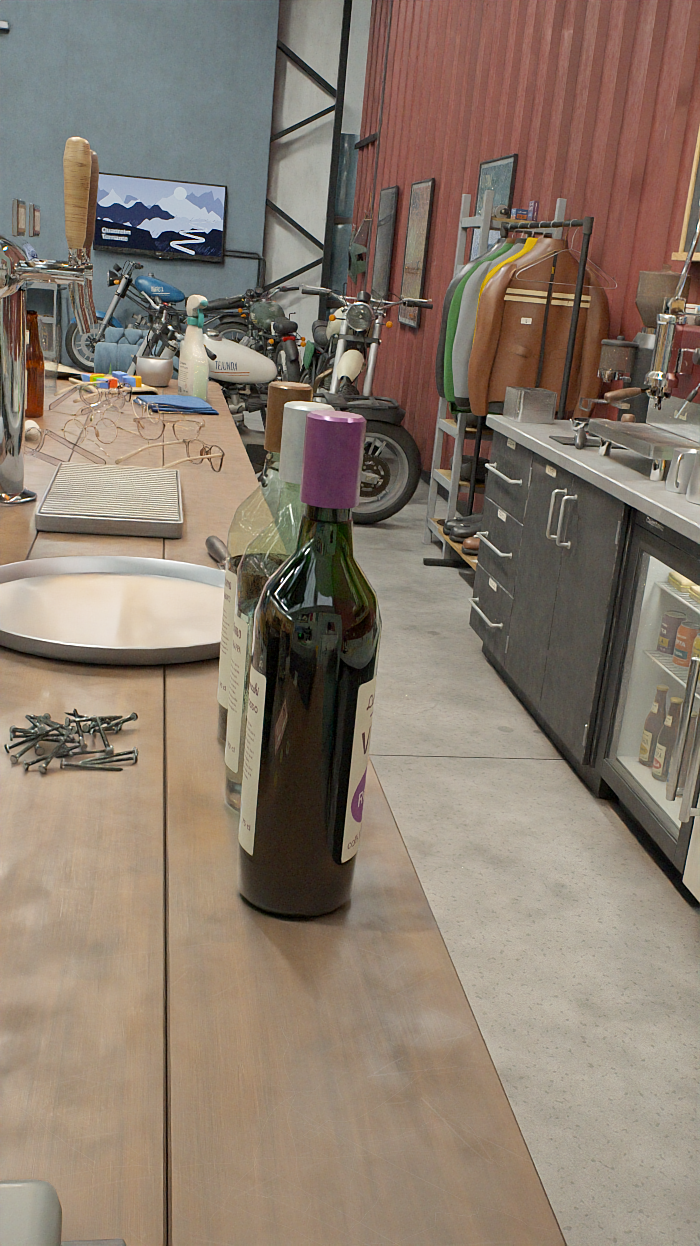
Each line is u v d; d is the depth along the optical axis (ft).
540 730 12.473
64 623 3.929
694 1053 7.402
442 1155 1.747
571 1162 6.382
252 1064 1.903
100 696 3.369
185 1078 1.856
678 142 14.322
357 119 42.571
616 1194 6.188
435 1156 1.744
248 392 19.753
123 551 4.963
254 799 2.291
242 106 40.956
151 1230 1.564
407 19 30.878
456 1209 1.649
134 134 40.699
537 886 9.255
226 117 40.983
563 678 11.363
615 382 16.063
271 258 43.547
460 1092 1.885
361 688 2.225
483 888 9.145
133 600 4.255
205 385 9.954
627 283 15.804
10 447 5.558
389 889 2.479
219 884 2.433
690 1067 7.264
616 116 16.282
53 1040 1.914
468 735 12.147
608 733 10.484
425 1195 1.669
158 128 40.758
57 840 2.546
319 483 2.146
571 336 14.502
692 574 8.991
